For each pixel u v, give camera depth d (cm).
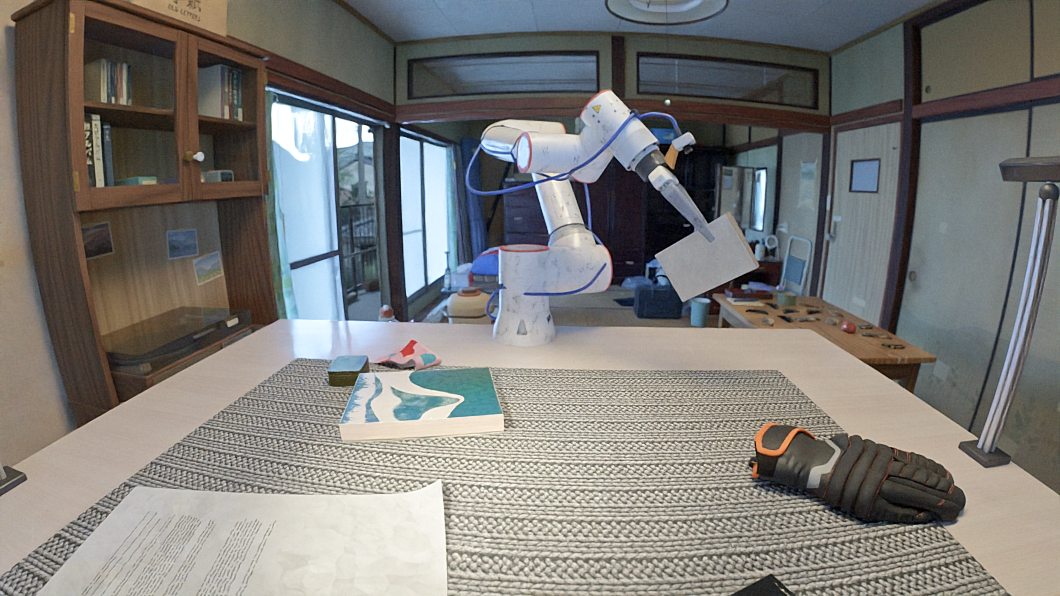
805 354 90.6
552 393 75.8
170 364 94.0
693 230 535.3
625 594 34.7
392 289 365.2
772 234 413.4
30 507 35.5
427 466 54.5
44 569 28.2
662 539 41.3
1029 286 40.0
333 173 264.9
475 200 530.6
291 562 36.7
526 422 66.1
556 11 262.5
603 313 435.3
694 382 78.7
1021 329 41.0
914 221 213.7
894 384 72.4
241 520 41.4
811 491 44.6
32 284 80.6
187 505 42.2
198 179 112.2
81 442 50.7
